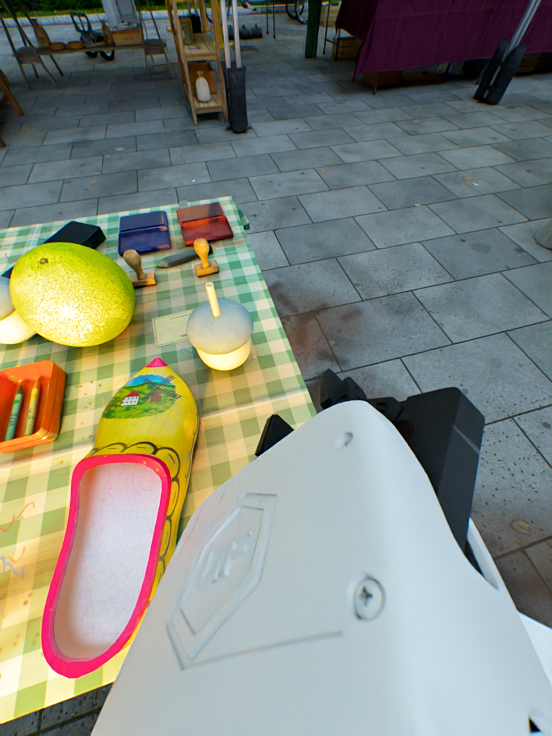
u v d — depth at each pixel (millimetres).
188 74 2532
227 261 537
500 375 1225
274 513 67
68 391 386
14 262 539
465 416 76
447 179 2195
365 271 1606
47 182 2211
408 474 58
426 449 74
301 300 1483
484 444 1060
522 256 1672
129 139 2664
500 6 2910
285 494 69
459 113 2990
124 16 5630
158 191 2122
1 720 224
